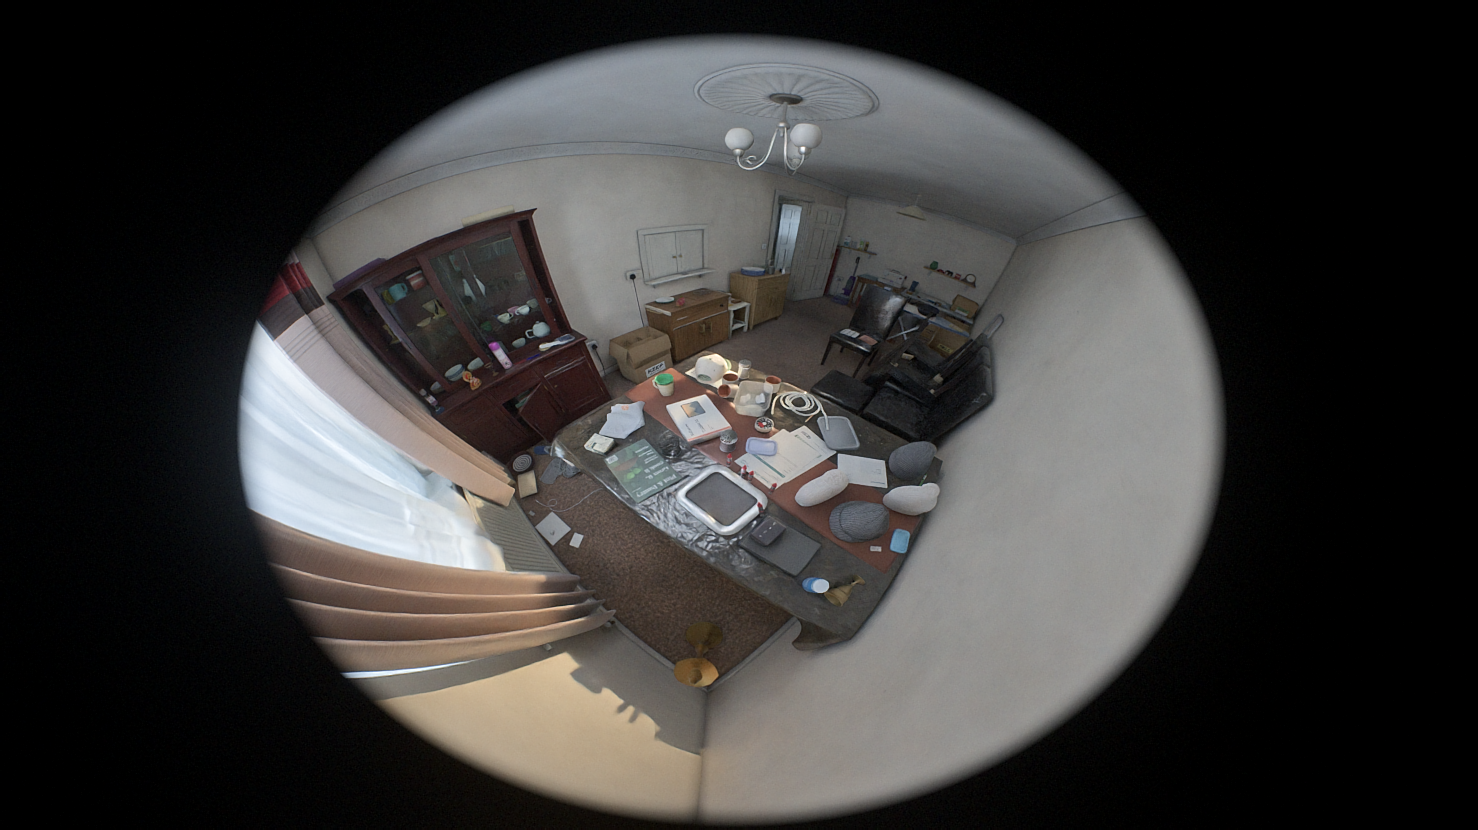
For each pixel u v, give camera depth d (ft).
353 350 1.108
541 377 5.150
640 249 5.638
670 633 3.525
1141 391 0.566
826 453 3.617
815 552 2.579
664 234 5.732
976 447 3.240
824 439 3.722
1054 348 2.068
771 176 5.713
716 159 4.185
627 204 4.264
